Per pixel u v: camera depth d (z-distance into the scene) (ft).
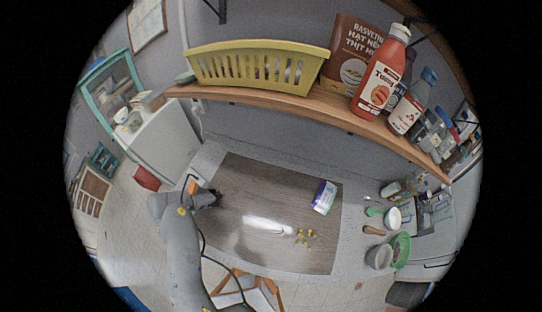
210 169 1.927
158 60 0.919
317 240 1.387
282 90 0.602
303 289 2.316
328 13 0.399
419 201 1.191
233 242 1.311
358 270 1.012
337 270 1.076
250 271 1.089
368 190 1.875
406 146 0.495
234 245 1.288
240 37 0.740
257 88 0.639
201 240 1.247
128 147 0.793
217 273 2.482
